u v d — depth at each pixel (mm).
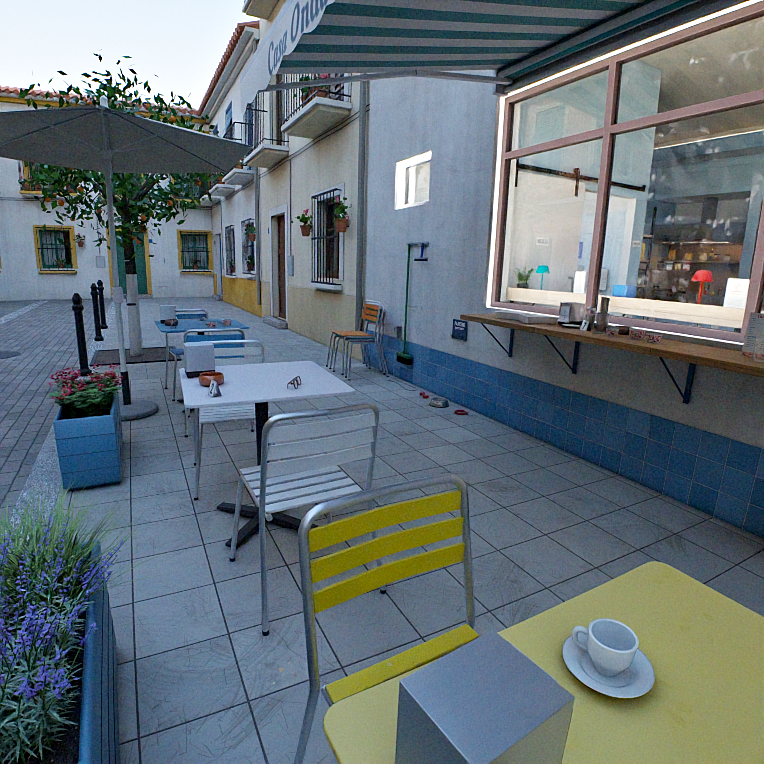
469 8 2239
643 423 2850
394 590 1895
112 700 1189
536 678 439
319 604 956
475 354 4257
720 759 497
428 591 1895
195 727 1277
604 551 2188
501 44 2901
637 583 814
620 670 593
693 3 2329
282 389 2039
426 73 2929
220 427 3717
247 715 1324
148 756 1184
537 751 402
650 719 552
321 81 2762
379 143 5478
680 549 2205
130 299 6133
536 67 3221
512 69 3366
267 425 1494
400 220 5210
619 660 587
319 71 2895
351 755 508
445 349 4664
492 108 3770
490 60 3227
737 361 2023
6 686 796
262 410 2226
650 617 730
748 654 649
